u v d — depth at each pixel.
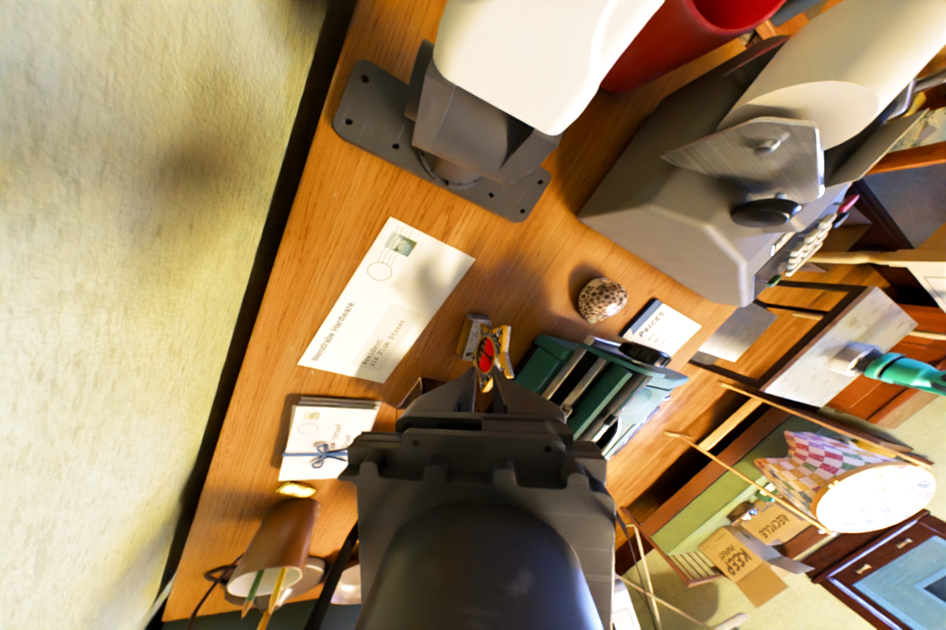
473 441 0.075
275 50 0.166
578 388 0.253
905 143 0.723
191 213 0.159
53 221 0.100
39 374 0.118
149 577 0.361
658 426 1.983
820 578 1.840
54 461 0.144
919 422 1.774
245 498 0.353
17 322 0.103
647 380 0.231
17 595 0.160
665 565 2.586
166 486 0.289
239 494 0.347
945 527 1.570
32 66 0.079
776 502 1.884
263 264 0.278
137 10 0.096
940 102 0.739
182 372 0.223
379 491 0.073
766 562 1.929
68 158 0.096
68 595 0.208
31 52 0.078
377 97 0.199
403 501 0.073
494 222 0.273
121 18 0.093
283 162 0.230
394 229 0.251
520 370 0.344
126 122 0.108
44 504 0.150
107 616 0.290
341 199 0.230
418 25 0.194
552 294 0.331
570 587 0.054
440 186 0.242
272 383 0.290
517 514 0.068
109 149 0.106
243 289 0.261
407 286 0.279
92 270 0.120
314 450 0.325
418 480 0.072
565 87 0.091
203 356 0.244
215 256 0.198
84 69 0.090
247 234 0.226
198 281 0.192
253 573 0.321
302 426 0.305
